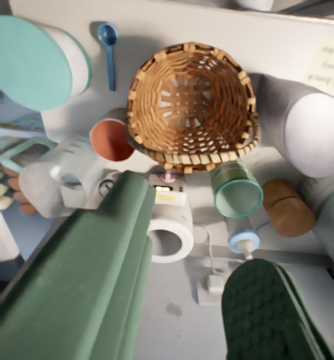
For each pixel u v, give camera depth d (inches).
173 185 16.87
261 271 2.79
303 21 12.49
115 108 14.95
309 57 13.46
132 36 12.93
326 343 2.00
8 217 24.53
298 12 24.45
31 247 21.53
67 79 10.87
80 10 12.30
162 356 15.25
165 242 18.71
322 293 20.91
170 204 16.65
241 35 12.84
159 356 15.23
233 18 12.38
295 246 23.96
